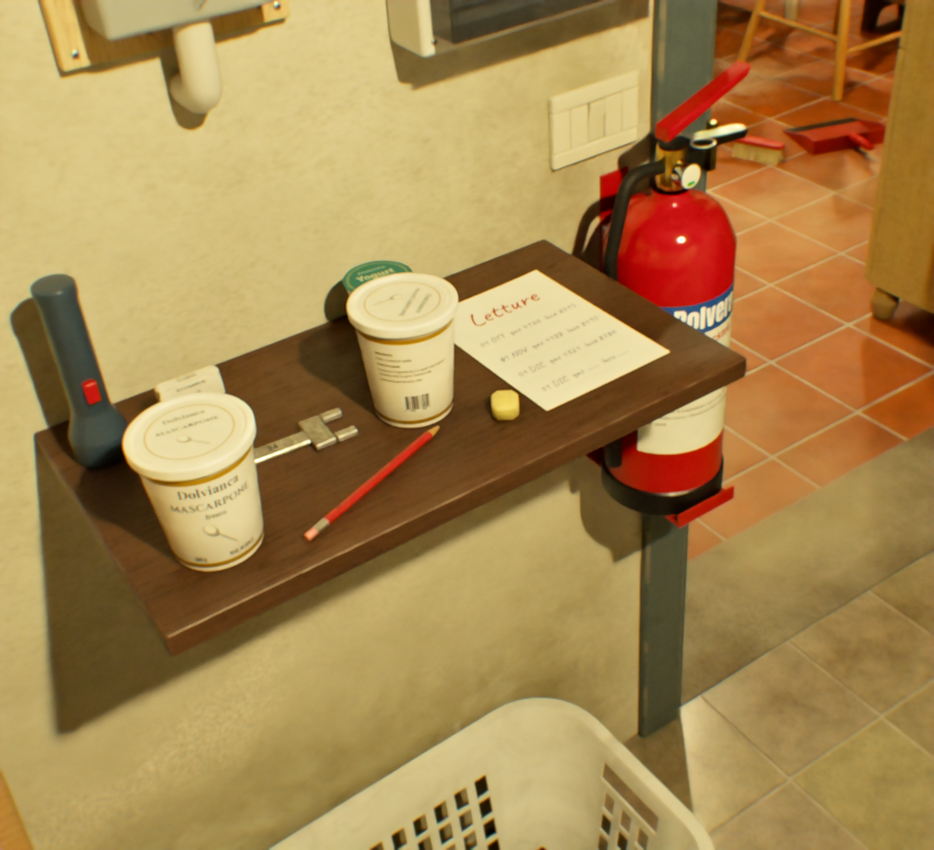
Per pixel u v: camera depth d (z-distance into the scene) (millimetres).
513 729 1678
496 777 1692
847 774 1872
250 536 926
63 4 934
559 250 1316
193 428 892
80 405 1018
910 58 2567
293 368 1156
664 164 1253
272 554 938
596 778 1654
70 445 1075
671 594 1797
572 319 1195
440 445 1039
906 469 2457
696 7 1296
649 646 1828
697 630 2131
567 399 1082
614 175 1357
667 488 1427
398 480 1003
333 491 997
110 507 1000
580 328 1180
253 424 889
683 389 1087
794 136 3800
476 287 1262
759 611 2160
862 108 3978
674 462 1405
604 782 1639
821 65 4316
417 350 1009
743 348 2863
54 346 986
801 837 1788
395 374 1024
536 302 1227
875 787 1850
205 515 886
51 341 984
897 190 2720
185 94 994
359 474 1014
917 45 2541
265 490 1004
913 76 2576
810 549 2282
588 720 1647
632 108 1320
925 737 1920
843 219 3359
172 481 862
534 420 1061
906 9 2535
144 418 906
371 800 1568
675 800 1536
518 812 1738
